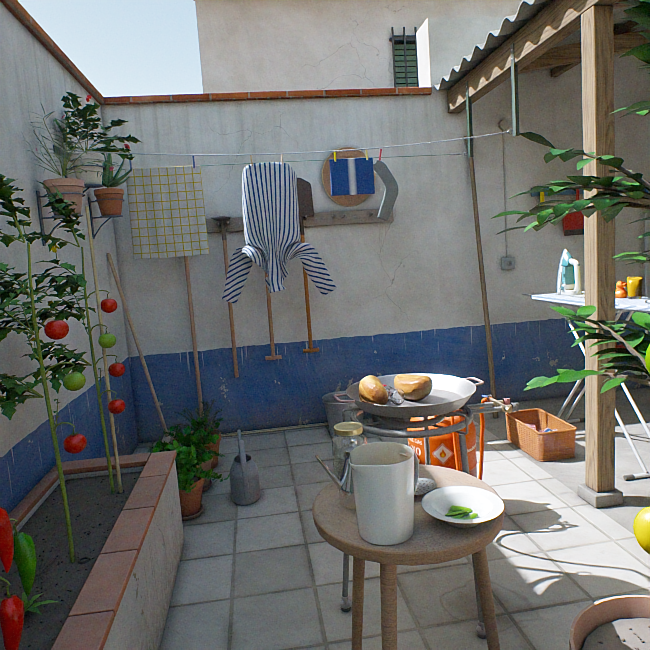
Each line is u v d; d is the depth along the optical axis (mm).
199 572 2084
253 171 3236
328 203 3677
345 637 1673
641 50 955
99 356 2943
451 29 3654
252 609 1840
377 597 1859
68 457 2349
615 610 1226
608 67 2157
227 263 3555
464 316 3906
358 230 3727
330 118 3612
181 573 2085
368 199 3711
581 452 2998
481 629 1634
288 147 3597
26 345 2018
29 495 1893
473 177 3726
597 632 1183
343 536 1096
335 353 3805
